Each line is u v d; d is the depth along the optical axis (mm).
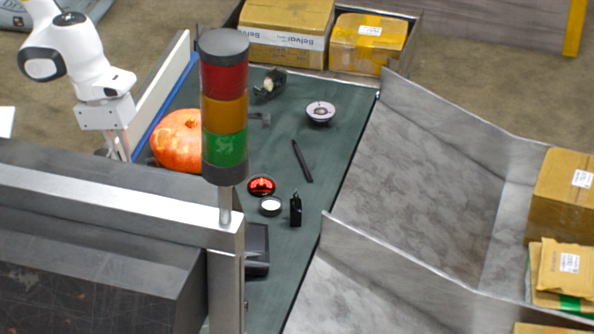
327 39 3588
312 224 2811
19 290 1689
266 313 2601
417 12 4833
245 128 1586
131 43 4780
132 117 2767
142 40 4797
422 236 2944
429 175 3092
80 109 2756
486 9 4741
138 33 4833
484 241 3037
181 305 1664
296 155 2995
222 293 1752
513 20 4737
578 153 3053
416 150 3128
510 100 4543
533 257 2874
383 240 2874
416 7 4821
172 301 1638
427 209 3011
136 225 1720
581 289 2757
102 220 1733
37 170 1831
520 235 3064
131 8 4966
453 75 4655
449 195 3081
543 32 4731
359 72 3540
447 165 3149
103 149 2831
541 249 2856
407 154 3102
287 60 3557
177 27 4868
